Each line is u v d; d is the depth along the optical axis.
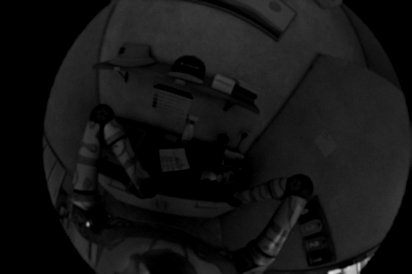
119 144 0.167
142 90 0.571
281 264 0.351
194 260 0.099
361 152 0.240
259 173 0.871
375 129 0.172
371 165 0.179
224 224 1.088
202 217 1.162
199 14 0.306
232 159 0.933
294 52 0.491
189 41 0.426
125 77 0.459
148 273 0.053
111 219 0.090
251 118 0.863
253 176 0.928
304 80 0.612
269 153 0.831
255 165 0.946
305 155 0.544
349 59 0.393
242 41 0.460
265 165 0.835
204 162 0.810
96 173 0.111
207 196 0.629
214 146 0.954
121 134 0.171
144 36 0.318
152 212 0.979
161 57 0.457
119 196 0.656
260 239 0.172
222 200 0.653
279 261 0.377
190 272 0.084
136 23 0.223
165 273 0.054
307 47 0.444
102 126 0.130
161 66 0.421
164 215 1.034
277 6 0.246
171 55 0.465
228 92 0.484
